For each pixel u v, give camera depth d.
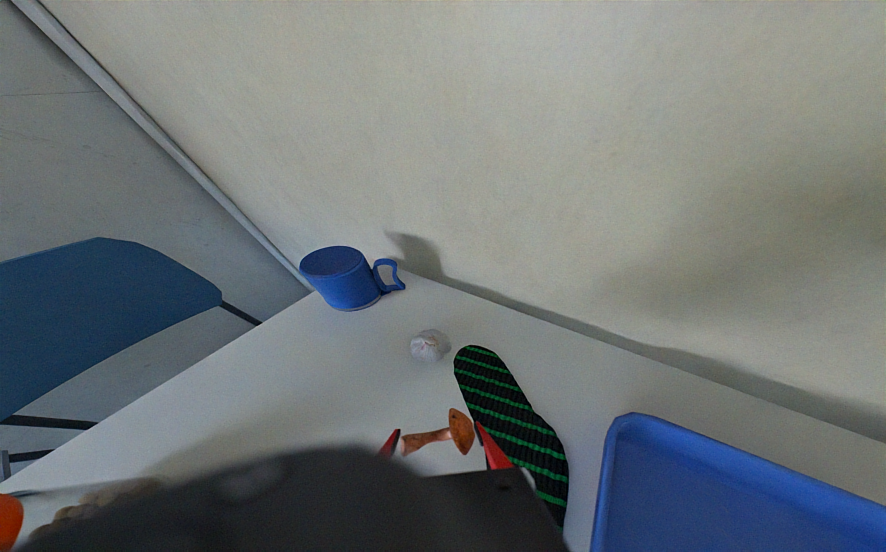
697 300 0.240
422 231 0.363
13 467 0.635
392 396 0.268
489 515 0.083
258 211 0.628
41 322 0.374
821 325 0.204
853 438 0.239
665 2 0.119
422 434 0.182
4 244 0.470
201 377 0.284
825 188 0.142
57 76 0.430
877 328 0.186
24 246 0.488
